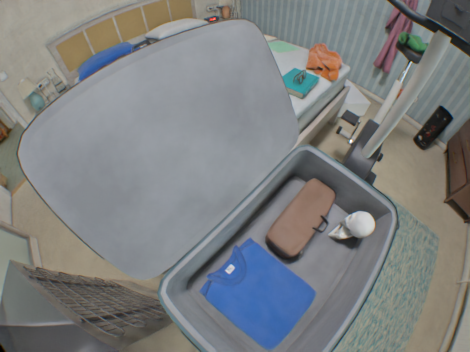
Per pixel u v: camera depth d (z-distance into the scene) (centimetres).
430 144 127.8
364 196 44.5
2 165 135.8
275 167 47.2
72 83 121.6
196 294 42.7
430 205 100.3
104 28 114.2
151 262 30.6
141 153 27.6
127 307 39.7
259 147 43.0
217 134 35.8
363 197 45.0
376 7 108.1
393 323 59.9
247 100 38.9
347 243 49.5
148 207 29.4
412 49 55.0
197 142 33.5
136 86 25.1
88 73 103.3
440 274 69.0
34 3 49.1
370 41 138.2
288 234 42.5
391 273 77.8
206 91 32.8
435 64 25.7
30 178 16.1
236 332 36.7
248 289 40.3
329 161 48.2
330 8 142.4
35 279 22.3
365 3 112.9
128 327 27.2
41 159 17.3
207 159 35.3
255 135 41.7
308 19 169.9
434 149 134.9
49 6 62.3
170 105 29.2
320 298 40.9
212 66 32.6
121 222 26.6
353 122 85.2
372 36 132.9
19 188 113.7
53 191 19.0
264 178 45.4
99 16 102.1
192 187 34.2
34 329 13.6
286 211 46.4
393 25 104.2
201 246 36.1
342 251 48.2
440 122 104.3
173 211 32.4
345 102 143.5
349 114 89.0
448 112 101.9
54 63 98.4
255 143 42.1
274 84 43.1
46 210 102.4
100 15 102.1
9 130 186.3
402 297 67.7
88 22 98.7
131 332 25.4
